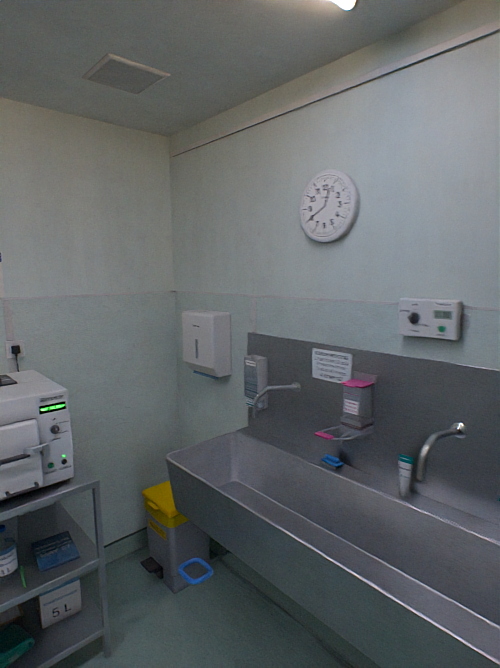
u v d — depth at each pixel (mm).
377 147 1510
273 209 1922
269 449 1952
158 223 2504
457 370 1373
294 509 1840
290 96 1778
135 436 2552
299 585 1315
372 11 1297
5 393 1648
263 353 2060
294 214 1833
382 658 1113
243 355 2193
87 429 2346
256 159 1968
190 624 2073
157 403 2632
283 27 1378
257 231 2016
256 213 2007
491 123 1235
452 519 1367
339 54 1554
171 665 1858
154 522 2317
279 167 1867
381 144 1497
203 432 2553
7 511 1546
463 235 1326
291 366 1928
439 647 969
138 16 1311
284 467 1882
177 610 2159
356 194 1572
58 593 1890
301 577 1299
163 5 1258
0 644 1739
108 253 2320
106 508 2475
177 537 2217
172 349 2663
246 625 2064
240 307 2169
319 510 1737
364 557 1549
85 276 2249
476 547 1287
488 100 1234
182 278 2542
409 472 1490
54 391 1674
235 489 2040
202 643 1967
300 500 1813
